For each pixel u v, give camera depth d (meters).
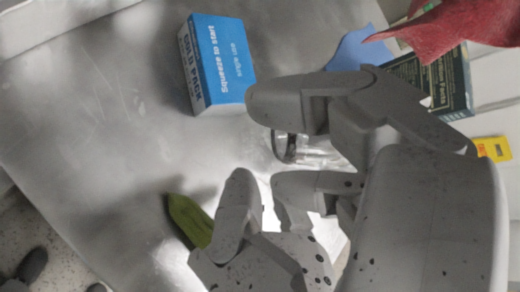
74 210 0.281
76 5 0.257
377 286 0.061
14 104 0.257
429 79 0.473
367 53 0.617
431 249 0.060
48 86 0.276
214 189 0.374
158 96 0.344
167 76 0.353
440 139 0.081
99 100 0.305
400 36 0.218
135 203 0.317
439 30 0.199
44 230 0.962
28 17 0.221
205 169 0.370
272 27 0.464
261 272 0.097
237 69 0.354
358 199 0.145
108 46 0.315
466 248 0.058
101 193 0.298
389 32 0.193
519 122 1.715
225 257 0.104
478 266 0.056
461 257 0.058
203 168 0.368
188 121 0.363
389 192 0.072
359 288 0.063
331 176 0.159
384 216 0.069
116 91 0.316
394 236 0.065
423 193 0.068
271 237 0.246
